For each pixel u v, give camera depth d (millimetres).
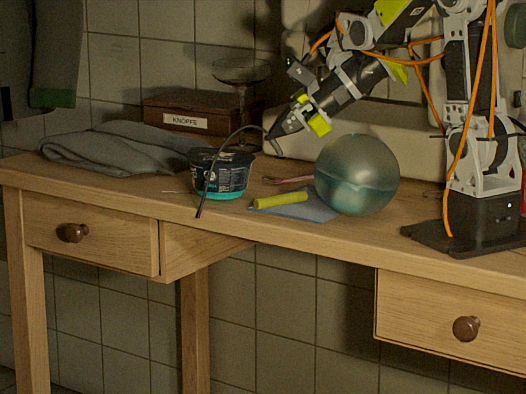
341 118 1835
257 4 2164
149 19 2331
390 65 1624
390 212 1614
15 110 2132
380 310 1523
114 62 2416
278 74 2175
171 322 2503
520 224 1526
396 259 1451
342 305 2218
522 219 1548
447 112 1469
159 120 2139
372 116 1850
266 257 2301
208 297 2420
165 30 2313
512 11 1674
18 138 2652
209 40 2253
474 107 1451
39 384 2004
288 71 1626
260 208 1616
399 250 1451
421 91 2004
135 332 2578
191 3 2257
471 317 1440
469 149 1442
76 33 2117
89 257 1832
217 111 2064
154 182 1773
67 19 2101
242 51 2212
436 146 1728
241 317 2379
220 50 2243
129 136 1935
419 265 1433
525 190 1726
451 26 1449
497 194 1464
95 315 2643
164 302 2501
